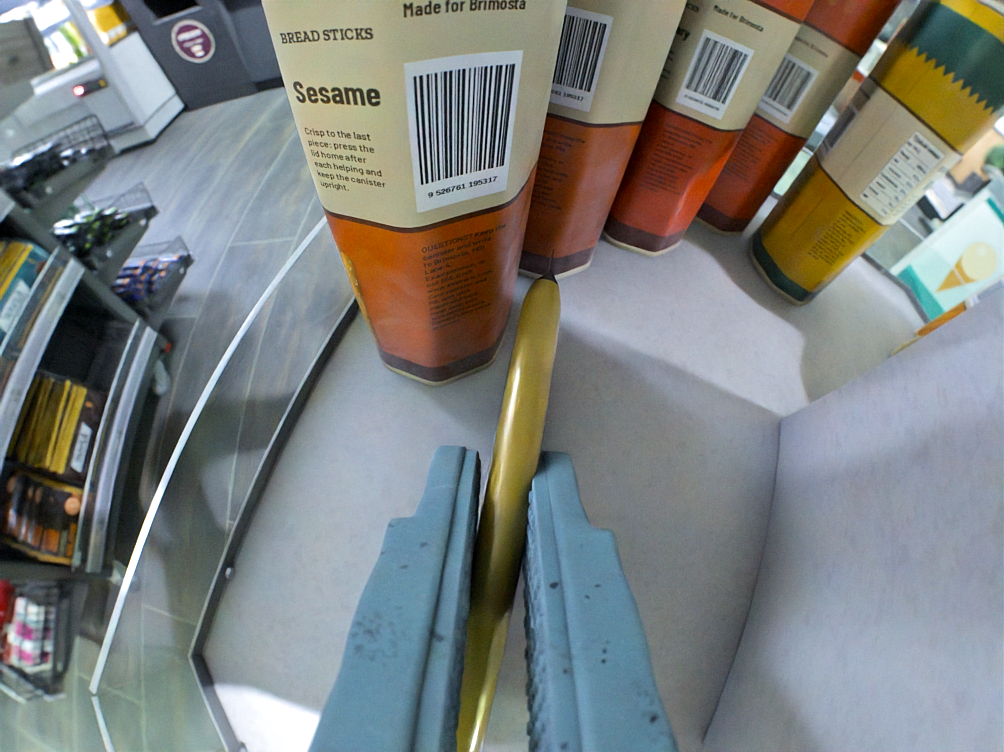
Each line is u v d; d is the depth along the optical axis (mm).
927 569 69
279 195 1211
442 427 189
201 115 1541
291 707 122
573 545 65
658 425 198
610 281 233
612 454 190
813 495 148
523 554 83
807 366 225
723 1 89
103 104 1038
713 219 258
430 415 190
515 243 133
